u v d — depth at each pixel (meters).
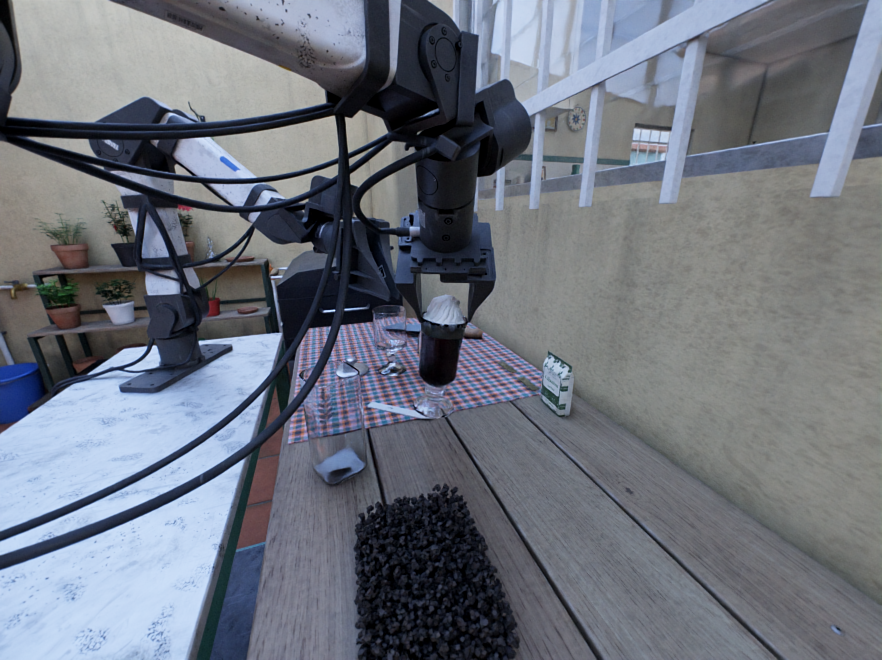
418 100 0.251
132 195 0.528
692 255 0.402
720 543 0.335
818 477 0.316
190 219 2.329
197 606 0.250
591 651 0.253
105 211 2.173
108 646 0.227
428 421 0.538
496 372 0.698
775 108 3.539
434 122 0.263
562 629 0.266
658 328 0.453
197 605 0.251
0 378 2.034
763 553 0.324
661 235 0.436
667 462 0.445
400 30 0.222
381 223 0.512
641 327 0.478
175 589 0.262
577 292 0.592
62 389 1.579
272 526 0.357
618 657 0.249
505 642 0.248
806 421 0.319
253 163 2.355
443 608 0.254
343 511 0.374
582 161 3.177
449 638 0.235
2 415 1.916
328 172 2.520
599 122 0.441
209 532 0.309
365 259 0.491
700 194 0.386
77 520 0.323
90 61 1.965
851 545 0.299
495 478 0.420
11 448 0.425
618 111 3.159
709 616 0.274
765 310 0.340
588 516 0.366
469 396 0.606
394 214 1.935
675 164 0.346
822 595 0.288
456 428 0.520
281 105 2.314
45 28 1.874
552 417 0.546
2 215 2.026
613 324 0.525
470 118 0.258
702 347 0.402
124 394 0.553
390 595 0.263
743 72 3.496
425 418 0.539
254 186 0.531
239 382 0.591
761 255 0.339
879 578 0.285
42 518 0.166
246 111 2.262
